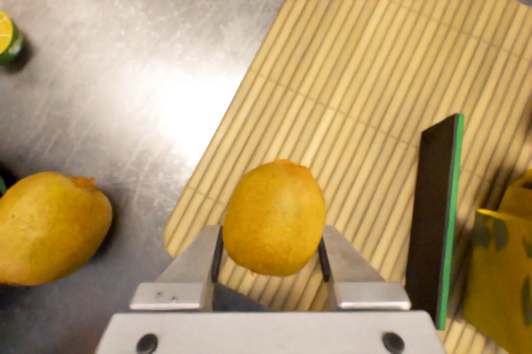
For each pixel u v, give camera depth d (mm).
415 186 164
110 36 182
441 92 171
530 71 173
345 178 166
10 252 121
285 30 177
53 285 163
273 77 174
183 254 133
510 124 169
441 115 170
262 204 122
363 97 171
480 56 174
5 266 122
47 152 173
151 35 182
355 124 169
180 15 183
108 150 173
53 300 162
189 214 164
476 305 132
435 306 127
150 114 175
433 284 131
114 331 92
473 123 169
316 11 179
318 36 177
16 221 121
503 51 174
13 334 160
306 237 125
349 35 176
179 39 181
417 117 170
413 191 164
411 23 177
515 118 169
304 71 174
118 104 176
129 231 167
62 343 159
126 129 174
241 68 179
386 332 92
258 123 170
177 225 163
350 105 171
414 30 177
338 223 162
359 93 172
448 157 136
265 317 96
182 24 182
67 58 180
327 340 90
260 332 92
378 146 168
